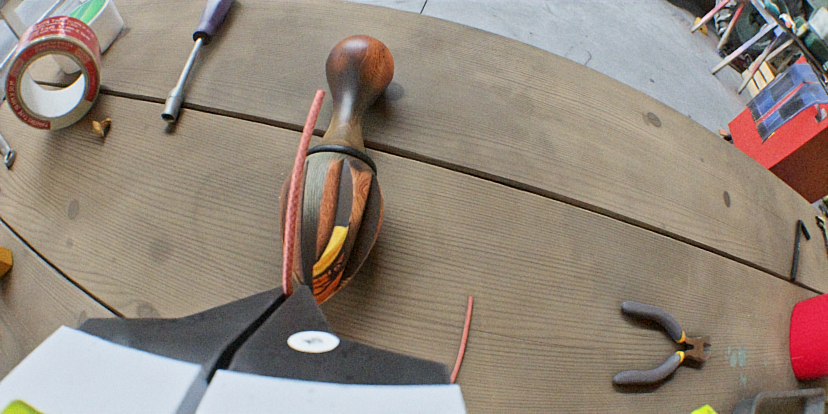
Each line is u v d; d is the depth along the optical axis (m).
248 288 0.200
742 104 1.922
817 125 0.784
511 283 0.221
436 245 0.226
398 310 0.206
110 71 0.261
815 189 1.045
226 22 0.298
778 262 0.262
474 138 0.264
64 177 0.206
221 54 0.277
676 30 2.162
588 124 0.288
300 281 0.167
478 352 0.201
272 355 0.052
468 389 0.191
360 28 0.305
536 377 0.197
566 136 0.278
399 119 0.263
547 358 0.202
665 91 1.693
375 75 0.226
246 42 0.286
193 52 0.256
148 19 0.299
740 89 1.938
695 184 0.283
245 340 0.062
